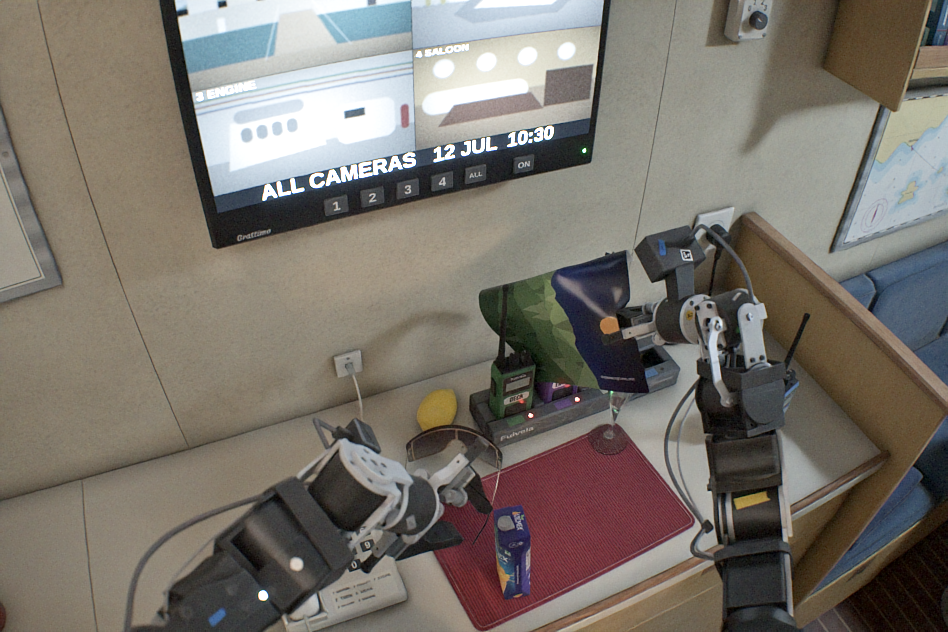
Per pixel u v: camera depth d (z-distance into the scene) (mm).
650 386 1138
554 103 834
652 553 931
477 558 923
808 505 977
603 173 1047
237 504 538
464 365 1196
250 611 444
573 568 912
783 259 1182
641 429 1097
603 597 882
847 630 1670
